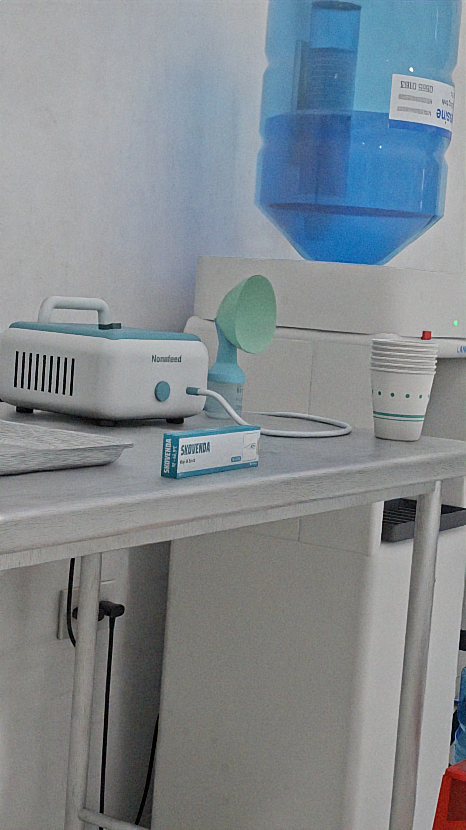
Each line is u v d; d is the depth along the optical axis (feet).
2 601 6.272
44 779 6.651
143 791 7.329
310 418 5.895
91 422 5.217
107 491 3.595
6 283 6.070
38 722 6.569
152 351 5.151
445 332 6.504
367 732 6.297
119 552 6.936
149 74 6.718
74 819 6.394
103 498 3.487
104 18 6.406
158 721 6.849
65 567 6.607
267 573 6.461
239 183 7.441
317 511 4.663
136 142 6.694
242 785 6.577
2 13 5.872
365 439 5.326
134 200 6.730
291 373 6.355
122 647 7.042
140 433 4.972
